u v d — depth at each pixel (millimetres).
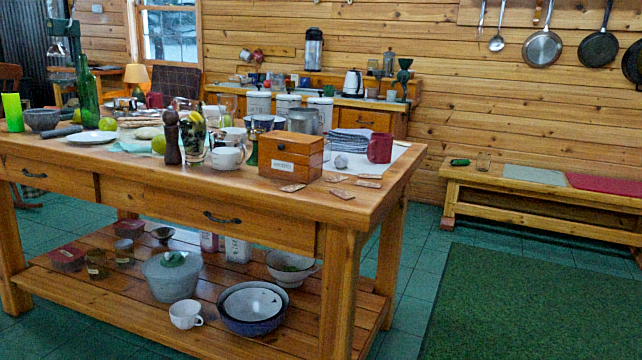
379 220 1470
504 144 3292
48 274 1968
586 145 3075
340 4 3488
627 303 2343
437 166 3546
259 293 1769
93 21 4581
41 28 4866
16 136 1625
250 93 1923
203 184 1253
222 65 4096
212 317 1726
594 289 2466
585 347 1977
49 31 1893
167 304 1794
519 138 3238
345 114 3142
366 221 1074
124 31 4452
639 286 2521
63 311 2056
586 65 2925
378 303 1873
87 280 1936
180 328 1649
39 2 4778
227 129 1671
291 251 1239
